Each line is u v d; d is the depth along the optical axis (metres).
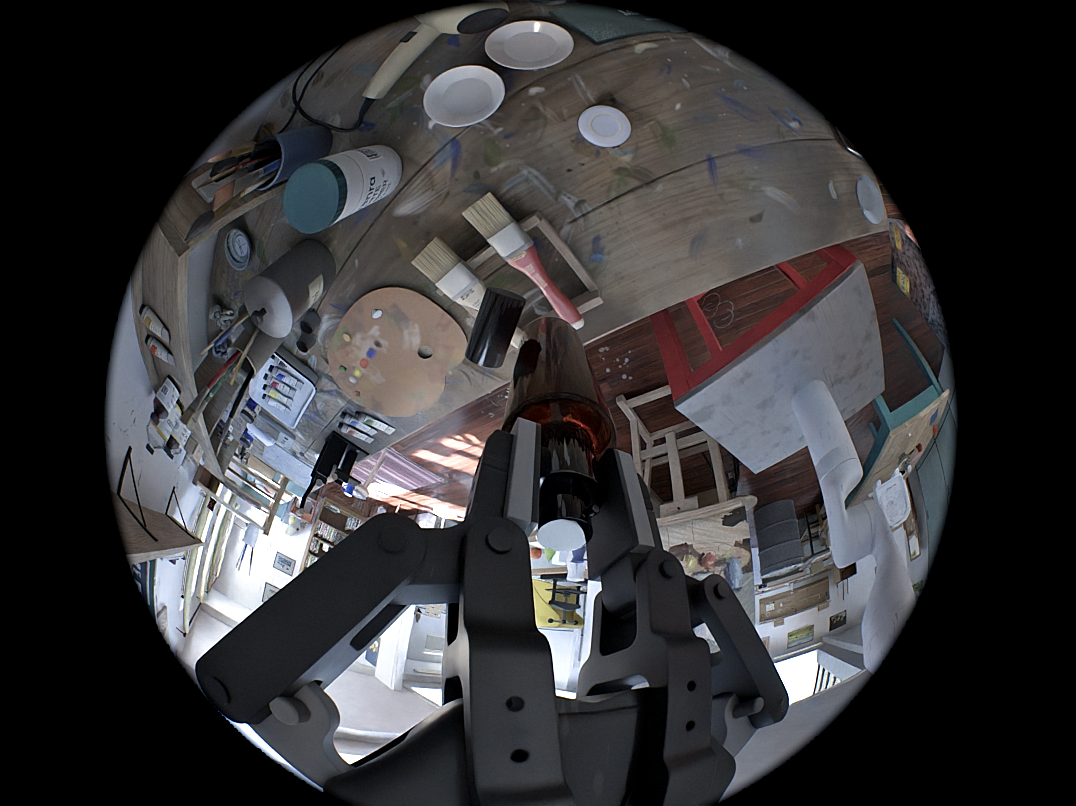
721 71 0.082
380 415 0.675
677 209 0.270
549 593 3.201
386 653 2.881
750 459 0.595
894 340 0.852
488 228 0.290
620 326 0.425
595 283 0.370
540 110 0.196
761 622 4.328
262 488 3.403
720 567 1.026
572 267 0.351
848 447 0.287
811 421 0.367
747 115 0.127
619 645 0.061
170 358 0.205
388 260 0.367
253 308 0.280
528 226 0.297
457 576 0.050
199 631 0.809
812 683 1.924
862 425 1.568
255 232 0.287
